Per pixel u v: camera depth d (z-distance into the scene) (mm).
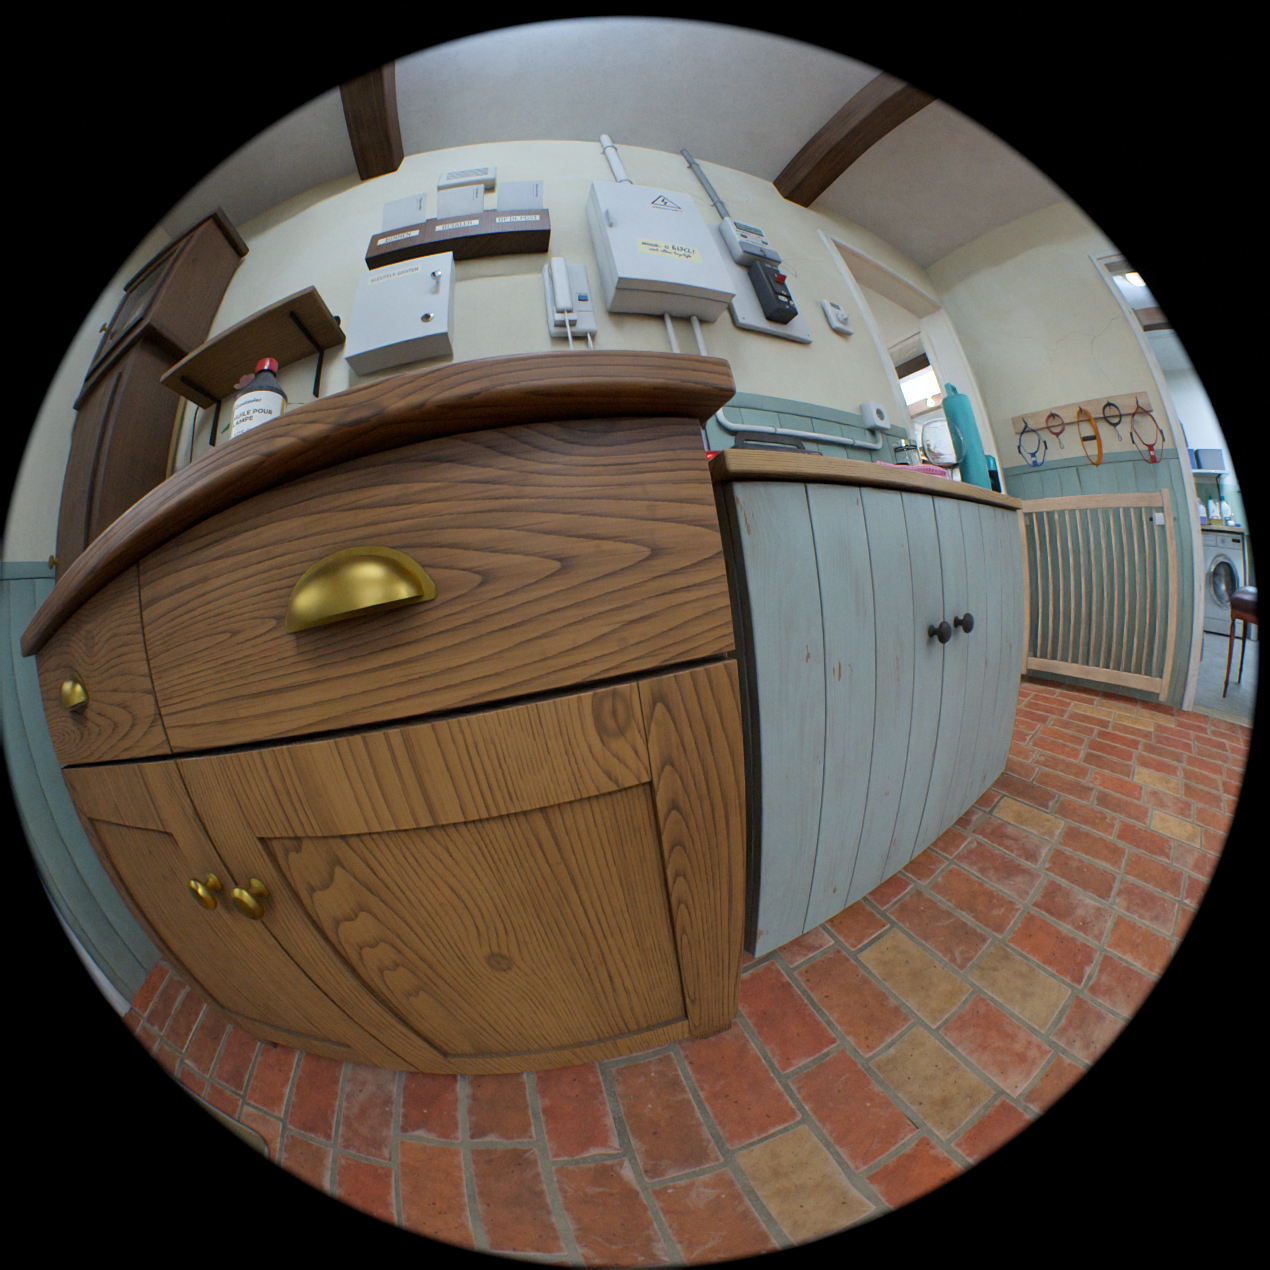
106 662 96
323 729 173
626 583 210
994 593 497
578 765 216
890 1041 225
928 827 519
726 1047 318
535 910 229
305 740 176
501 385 151
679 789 236
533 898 228
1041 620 1077
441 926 212
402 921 203
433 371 141
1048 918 238
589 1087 268
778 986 410
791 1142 120
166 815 126
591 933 244
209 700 145
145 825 113
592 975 252
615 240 467
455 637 190
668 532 213
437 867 207
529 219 440
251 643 154
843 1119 128
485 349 559
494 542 189
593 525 202
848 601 379
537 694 225
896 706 427
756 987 421
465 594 188
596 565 205
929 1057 160
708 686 231
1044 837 412
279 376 432
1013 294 513
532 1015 244
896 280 837
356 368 463
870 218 678
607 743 219
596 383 163
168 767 130
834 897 460
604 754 219
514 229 440
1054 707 841
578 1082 278
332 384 481
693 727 232
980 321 802
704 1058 305
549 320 552
